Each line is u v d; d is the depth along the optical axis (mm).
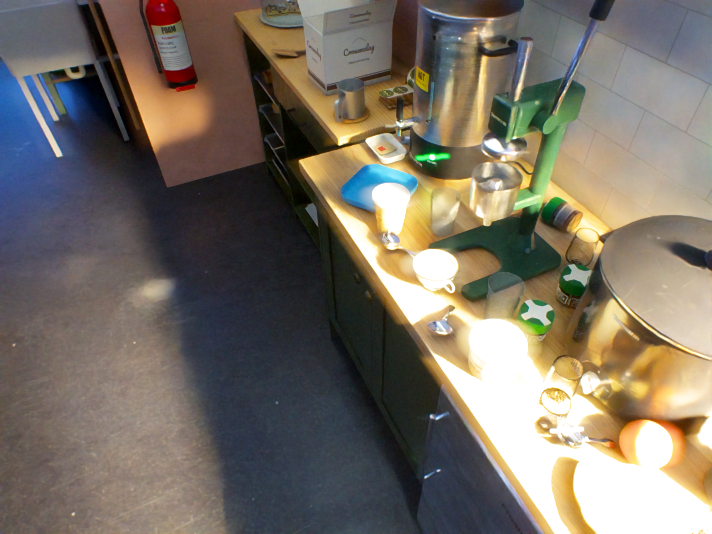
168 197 2850
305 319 2213
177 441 1831
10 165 3114
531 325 957
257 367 2045
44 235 2646
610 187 1207
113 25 2275
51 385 2008
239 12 2356
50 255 2537
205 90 2644
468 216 1291
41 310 2284
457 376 962
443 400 1023
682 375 743
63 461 1789
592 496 770
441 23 1112
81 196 2875
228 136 2871
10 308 2297
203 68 2567
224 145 2897
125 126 3413
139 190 2903
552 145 976
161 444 1825
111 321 2230
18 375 2044
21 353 2120
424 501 1421
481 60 1146
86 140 3299
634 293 771
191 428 1865
